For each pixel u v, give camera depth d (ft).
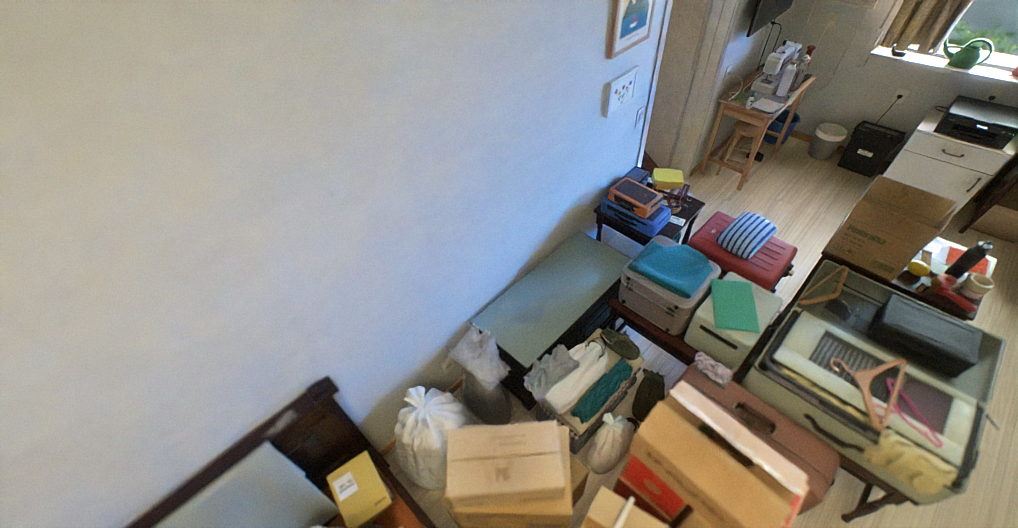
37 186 3.010
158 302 3.946
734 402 6.657
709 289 7.543
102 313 3.670
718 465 4.901
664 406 5.300
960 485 5.396
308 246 4.806
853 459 6.153
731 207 12.361
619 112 8.305
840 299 7.427
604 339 8.169
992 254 10.810
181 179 3.592
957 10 10.155
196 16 3.152
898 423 5.693
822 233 11.537
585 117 7.541
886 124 12.612
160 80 3.185
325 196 4.650
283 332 5.141
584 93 7.160
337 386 6.339
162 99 3.246
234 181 3.900
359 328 6.068
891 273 7.654
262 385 5.308
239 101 3.613
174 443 4.815
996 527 7.107
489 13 4.995
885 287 7.424
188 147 3.515
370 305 5.999
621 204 8.671
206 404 4.860
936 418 5.778
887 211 7.134
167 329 4.127
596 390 7.504
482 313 8.099
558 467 5.339
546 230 8.542
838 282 7.505
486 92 5.583
